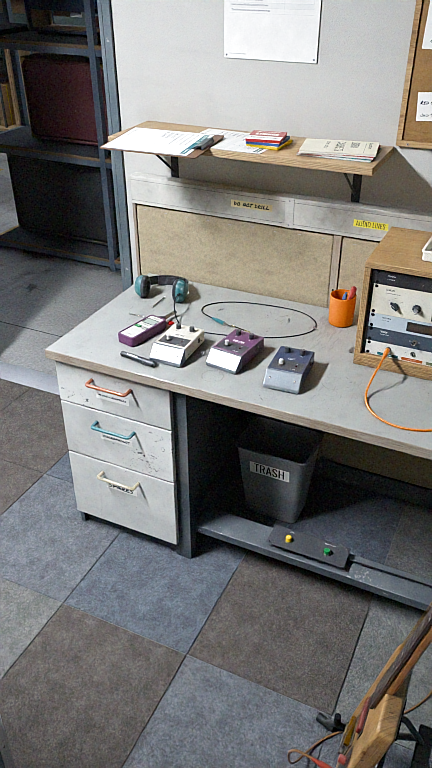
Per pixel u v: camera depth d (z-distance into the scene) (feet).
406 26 6.261
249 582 7.634
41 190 15.263
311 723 6.286
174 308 7.539
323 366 6.728
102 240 15.311
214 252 8.124
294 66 6.836
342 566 7.111
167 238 8.309
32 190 15.377
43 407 10.487
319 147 6.549
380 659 6.833
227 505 8.665
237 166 7.609
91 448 7.588
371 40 6.435
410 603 6.909
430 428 5.875
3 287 14.126
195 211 7.926
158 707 6.415
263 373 6.622
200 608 7.342
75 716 6.349
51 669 6.749
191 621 7.204
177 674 6.694
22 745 6.133
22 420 10.206
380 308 6.397
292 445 8.438
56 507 8.646
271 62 6.911
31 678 6.671
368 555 7.966
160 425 6.943
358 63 6.576
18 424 10.123
